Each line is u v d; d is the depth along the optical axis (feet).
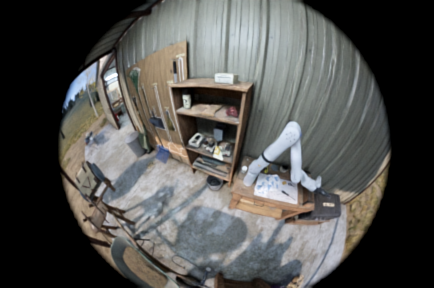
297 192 2.861
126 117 12.954
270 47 1.501
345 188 2.904
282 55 1.532
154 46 1.960
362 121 1.040
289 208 2.666
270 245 3.227
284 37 1.139
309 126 2.420
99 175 2.983
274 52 1.552
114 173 5.306
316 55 1.053
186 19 1.189
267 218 4.439
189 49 2.067
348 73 0.706
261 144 3.608
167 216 4.214
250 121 3.072
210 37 1.690
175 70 2.266
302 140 2.800
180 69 2.483
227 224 4.279
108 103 6.947
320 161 2.920
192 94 3.035
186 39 1.798
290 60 1.527
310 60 1.255
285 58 1.555
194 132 3.969
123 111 13.575
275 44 1.381
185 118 3.154
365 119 0.935
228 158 3.327
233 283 1.426
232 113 2.396
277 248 3.008
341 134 1.892
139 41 1.699
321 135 2.366
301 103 2.131
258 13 0.798
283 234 3.583
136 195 4.646
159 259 2.133
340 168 2.556
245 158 3.989
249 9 0.749
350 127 1.551
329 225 2.968
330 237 2.193
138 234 2.850
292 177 1.769
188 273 1.895
